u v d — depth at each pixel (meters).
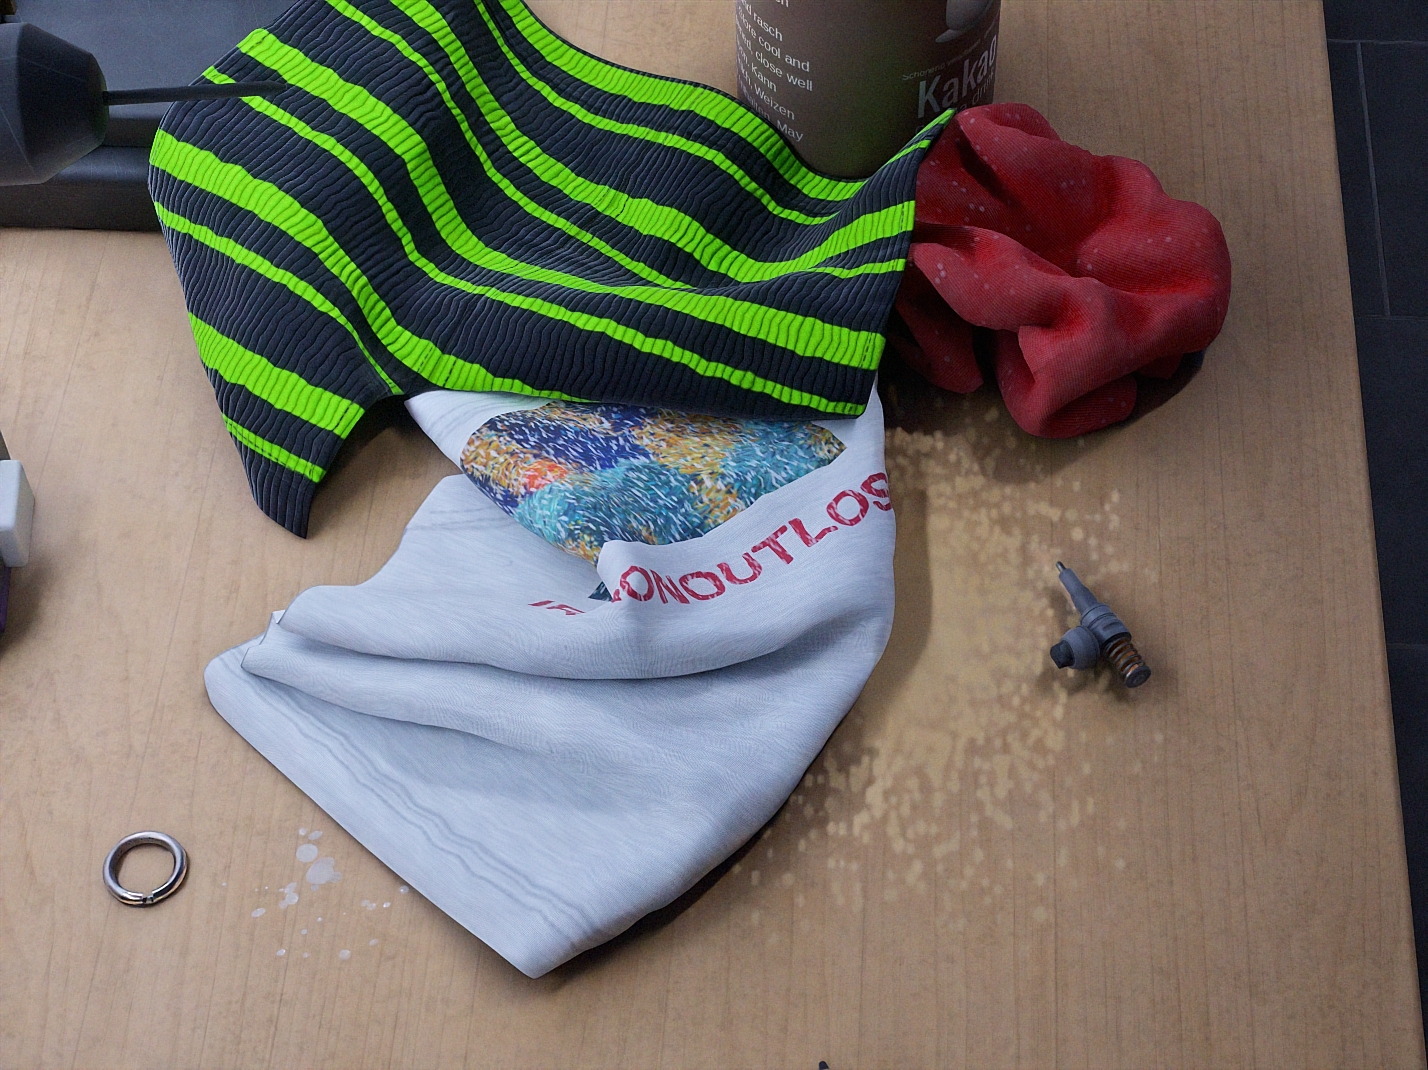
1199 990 0.783
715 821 0.798
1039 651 0.855
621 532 0.846
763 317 0.890
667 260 0.942
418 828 0.812
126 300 0.954
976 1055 0.772
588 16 1.038
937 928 0.797
